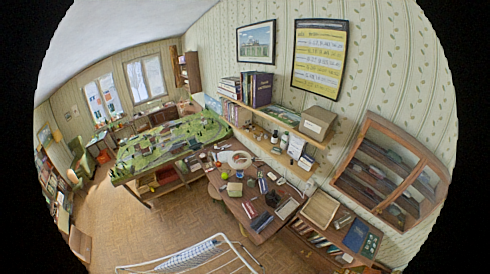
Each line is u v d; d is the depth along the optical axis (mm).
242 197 978
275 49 728
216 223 1323
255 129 1137
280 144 919
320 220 579
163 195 1585
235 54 1078
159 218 1241
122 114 2242
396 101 269
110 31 587
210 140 1574
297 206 845
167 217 1286
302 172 713
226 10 899
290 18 534
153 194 1346
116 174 886
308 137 569
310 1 384
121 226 885
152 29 1263
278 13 570
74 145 1043
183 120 2046
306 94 687
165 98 2969
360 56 351
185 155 1375
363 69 366
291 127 633
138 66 2184
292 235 805
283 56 705
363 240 334
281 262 846
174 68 2656
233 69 1195
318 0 349
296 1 440
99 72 1398
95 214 752
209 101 2063
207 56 1570
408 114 222
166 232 1089
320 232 512
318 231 521
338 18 336
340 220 509
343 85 484
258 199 958
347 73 442
